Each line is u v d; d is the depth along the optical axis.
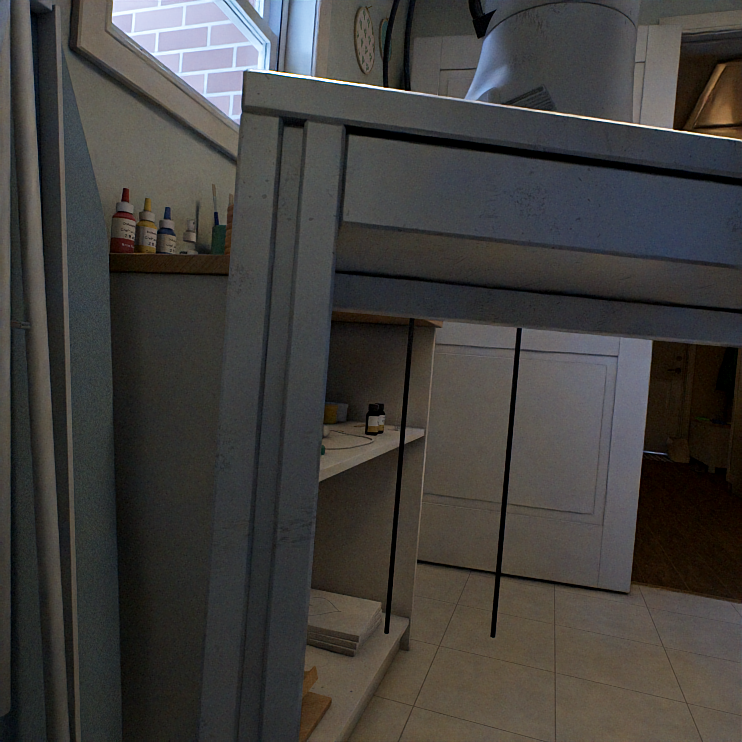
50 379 0.713
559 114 0.229
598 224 0.234
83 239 0.781
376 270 0.552
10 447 0.620
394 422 1.537
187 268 0.832
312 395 0.220
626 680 1.466
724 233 0.242
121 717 0.815
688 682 1.481
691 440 6.031
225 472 0.216
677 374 6.403
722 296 0.544
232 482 0.217
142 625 0.868
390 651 1.350
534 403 2.120
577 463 2.087
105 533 0.798
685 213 0.239
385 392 1.545
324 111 0.216
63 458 0.706
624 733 1.243
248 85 0.212
